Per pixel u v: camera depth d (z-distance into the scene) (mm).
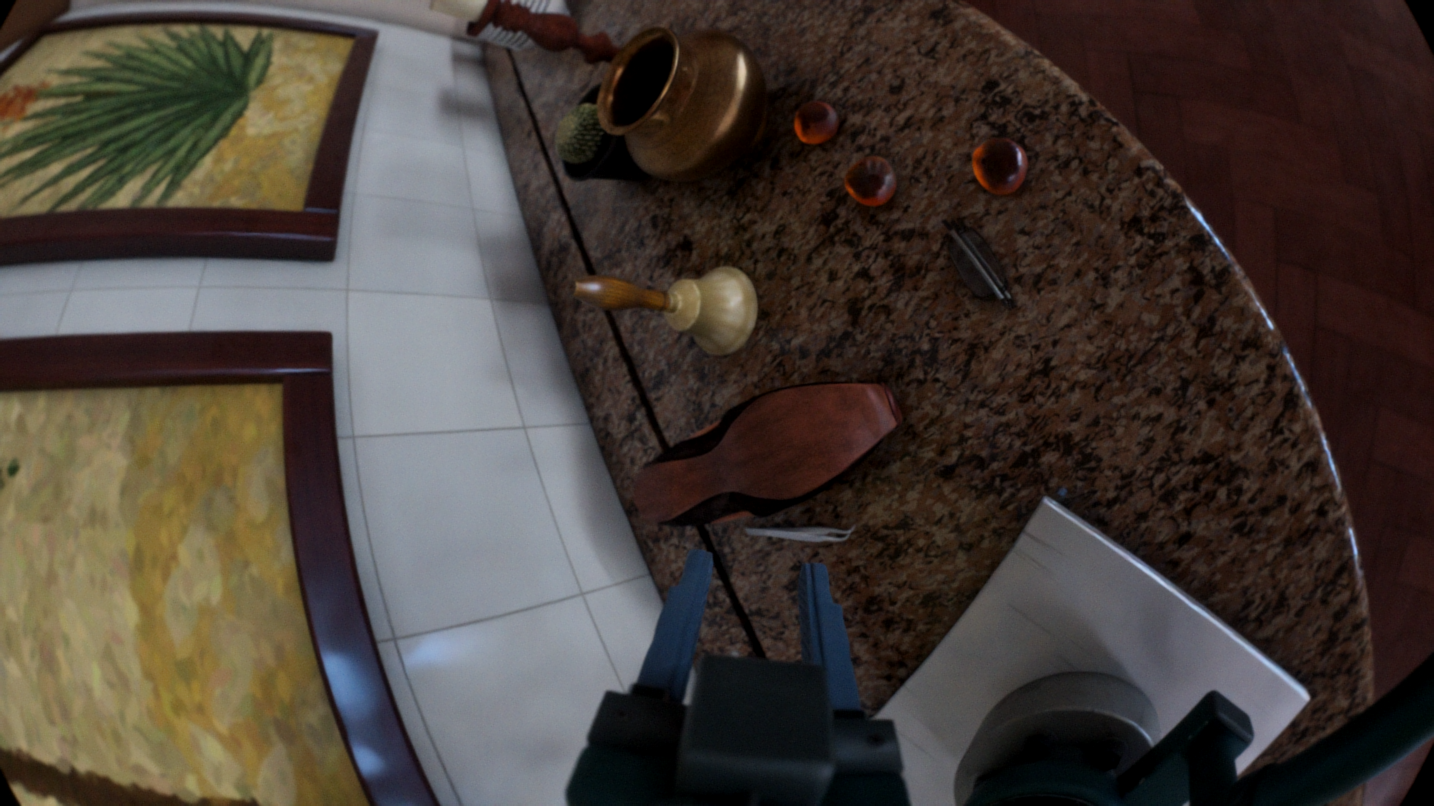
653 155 382
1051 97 240
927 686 302
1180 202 190
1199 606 176
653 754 99
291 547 293
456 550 417
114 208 226
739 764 78
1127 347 227
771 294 417
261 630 239
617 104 383
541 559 470
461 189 700
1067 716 193
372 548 362
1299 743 86
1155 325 213
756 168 422
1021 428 279
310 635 259
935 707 296
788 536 401
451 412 495
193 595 208
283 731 207
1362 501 343
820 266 383
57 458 136
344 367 430
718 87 332
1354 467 373
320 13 699
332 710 237
